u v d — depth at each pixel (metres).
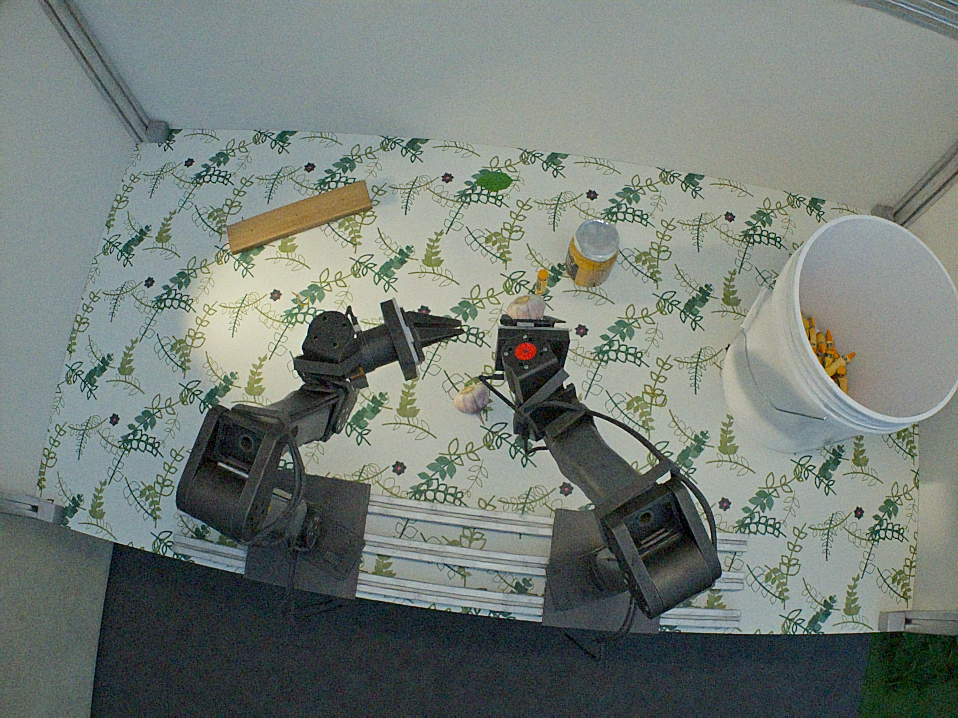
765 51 0.905
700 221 1.236
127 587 1.698
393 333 0.926
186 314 1.177
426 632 1.687
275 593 1.709
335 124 1.261
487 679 1.651
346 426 1.120
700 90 1.028
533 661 1.665
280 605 0.988
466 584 1.046
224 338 1.163
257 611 1.693
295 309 1.179
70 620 1.487
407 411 1.128
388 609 1.704
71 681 1.475
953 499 0.964
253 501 0.649
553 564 1.012
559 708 1.627
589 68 1.026
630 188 1.255
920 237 1.163
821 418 0.819
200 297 1.186
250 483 0.651
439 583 1.047
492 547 1.064
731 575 1.019
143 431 1.112
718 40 0.907
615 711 1.622
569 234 1.224
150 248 1.217
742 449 1.110
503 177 1.258
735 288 1.197
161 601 1.691
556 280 1.197
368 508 1.051
